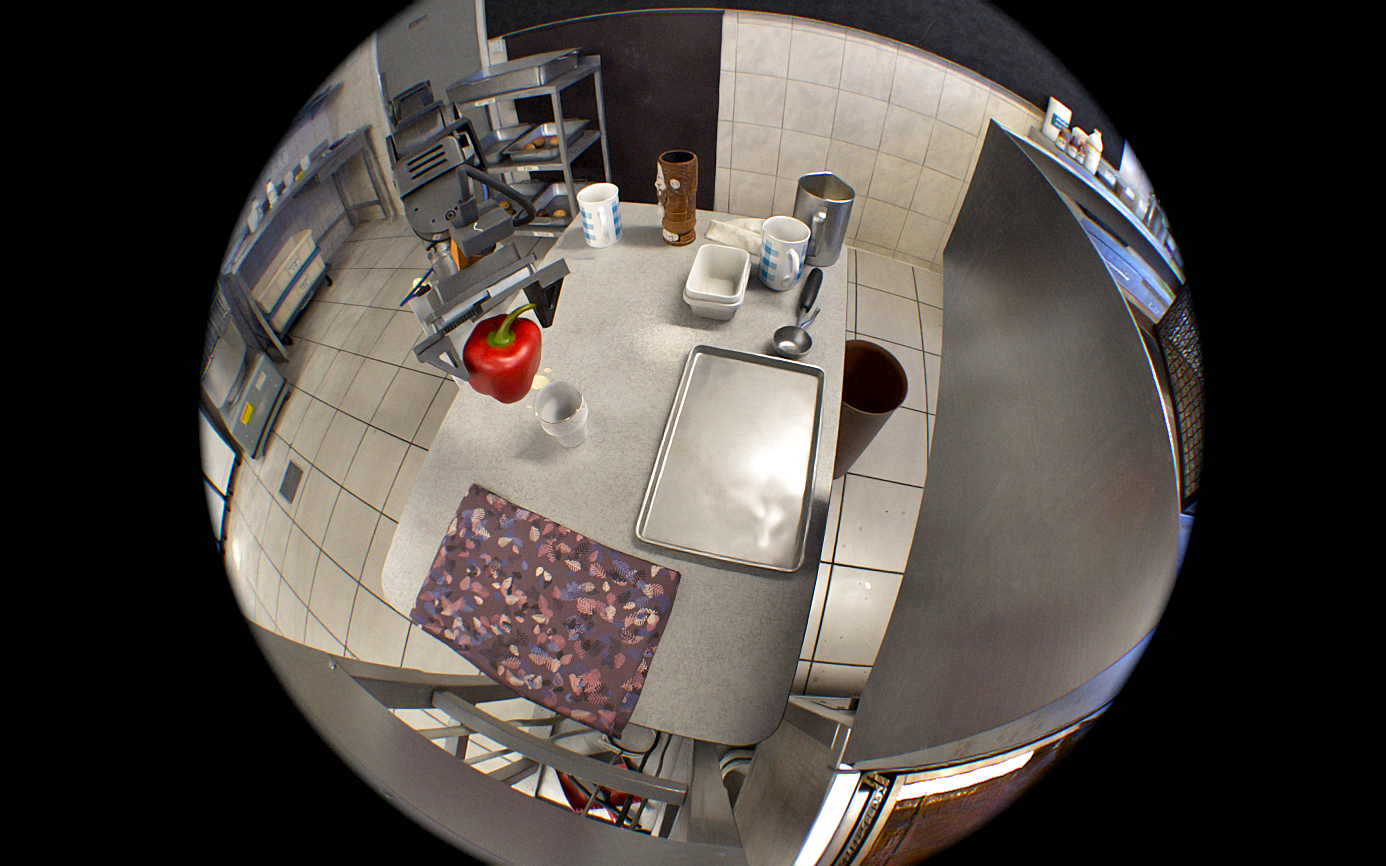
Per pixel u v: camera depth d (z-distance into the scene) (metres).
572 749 0.806
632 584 0.473
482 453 0.564
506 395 0.372
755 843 0.289
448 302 0.300
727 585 0.483
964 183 1.419
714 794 0.320
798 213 0.698
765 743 0.504
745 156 1.675
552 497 0.535
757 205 1.889
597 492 0.541
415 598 0.446
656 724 0.391
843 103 1.320
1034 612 0.122
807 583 0.483
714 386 0.621
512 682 0.398
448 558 0.466
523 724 0.532
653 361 0.646
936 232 1.695
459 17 0.991
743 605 0.470
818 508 0.532
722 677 0.424
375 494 1.254
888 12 0.846
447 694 0.387
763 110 1.452
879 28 0.935
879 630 1.080
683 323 0.685
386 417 1.426
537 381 0.626
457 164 0.233
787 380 0.628
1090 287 0.119
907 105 1.220
